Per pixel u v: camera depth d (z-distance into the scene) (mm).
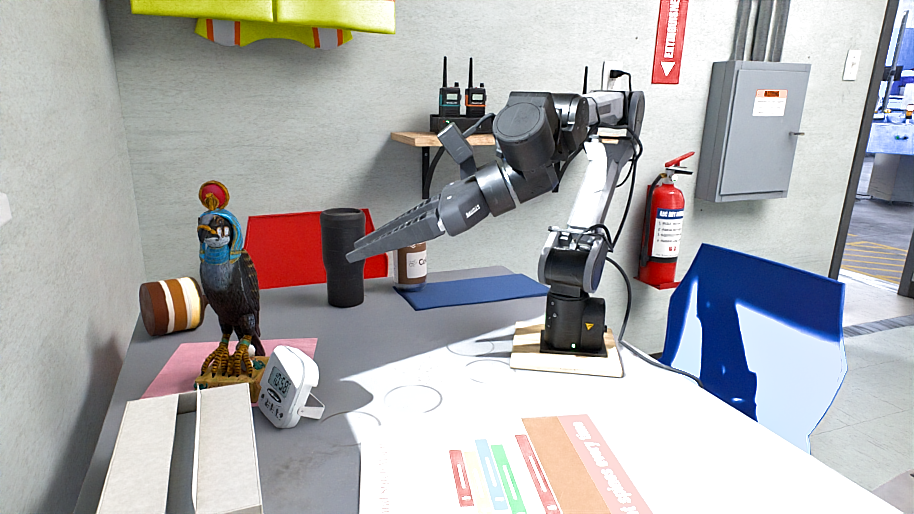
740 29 2102
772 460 652
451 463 630
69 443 778
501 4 1779
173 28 1480
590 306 873
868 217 5824
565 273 852
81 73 1070
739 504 581
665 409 752
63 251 837
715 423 723
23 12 769
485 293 1164
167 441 545
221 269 705
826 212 2583
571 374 841
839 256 2676
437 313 1061
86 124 1066
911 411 2218
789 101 2169
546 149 642
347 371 836
